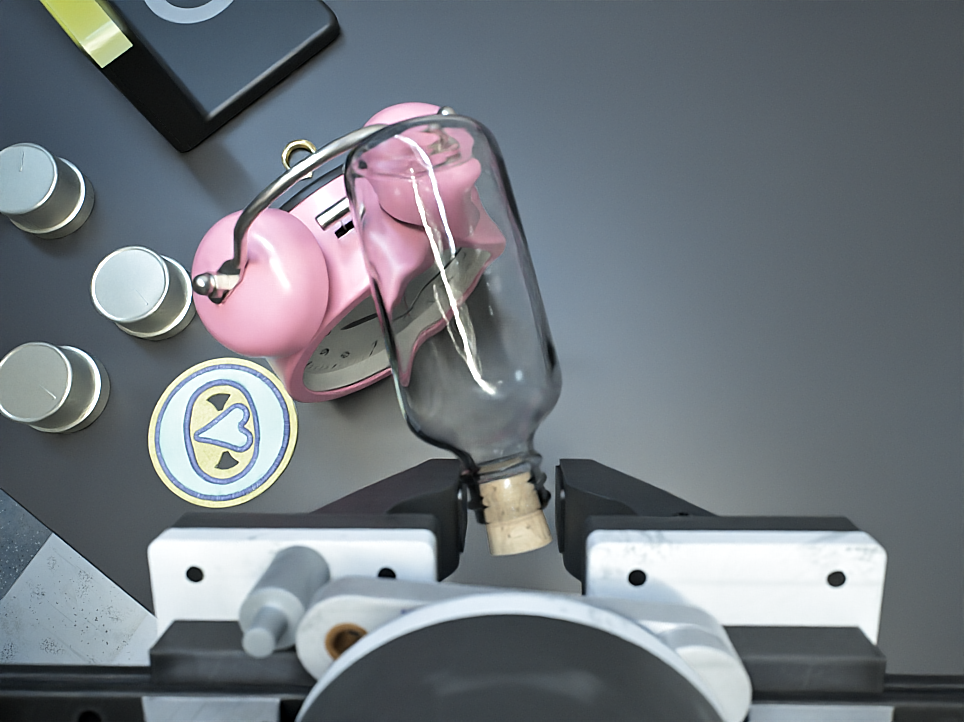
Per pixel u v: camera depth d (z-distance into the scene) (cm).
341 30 40.3
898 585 32.8
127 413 36.3
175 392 36.1
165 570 10.6
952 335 35.0
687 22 39.3
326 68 39.8
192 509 35.1
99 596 57.3
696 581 10.3
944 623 32.3
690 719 6.8
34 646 56.7
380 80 39.5
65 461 35.9
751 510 33.8
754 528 10.7
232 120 39.4
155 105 34.9
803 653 9.8
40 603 57.4
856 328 35.3
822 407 34.6
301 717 7.9
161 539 10.5
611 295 36.3
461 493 16.1
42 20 41.4
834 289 35.8
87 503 35.4
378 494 15.1
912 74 38.0
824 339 35.3
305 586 9.6
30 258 38.3
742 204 36.9
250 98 39.0
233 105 38.5
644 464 34.5
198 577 10.6
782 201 36.9
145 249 34.9
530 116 38.6
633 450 34.6
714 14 39.3
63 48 41.0
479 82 39.2
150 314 34.3
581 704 6.3
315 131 39.0
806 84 38.2
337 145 20.4
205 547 10.5
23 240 38.6
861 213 36.5
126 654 55.3
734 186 37.2
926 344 35.0
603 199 37.4
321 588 9.1
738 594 10.4
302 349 25.6
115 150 39.4
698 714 7.1
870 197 36.7
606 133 38.2
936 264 35.8
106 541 35.0
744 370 35.2
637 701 6.6
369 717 6.5
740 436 34.5
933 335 35.0
